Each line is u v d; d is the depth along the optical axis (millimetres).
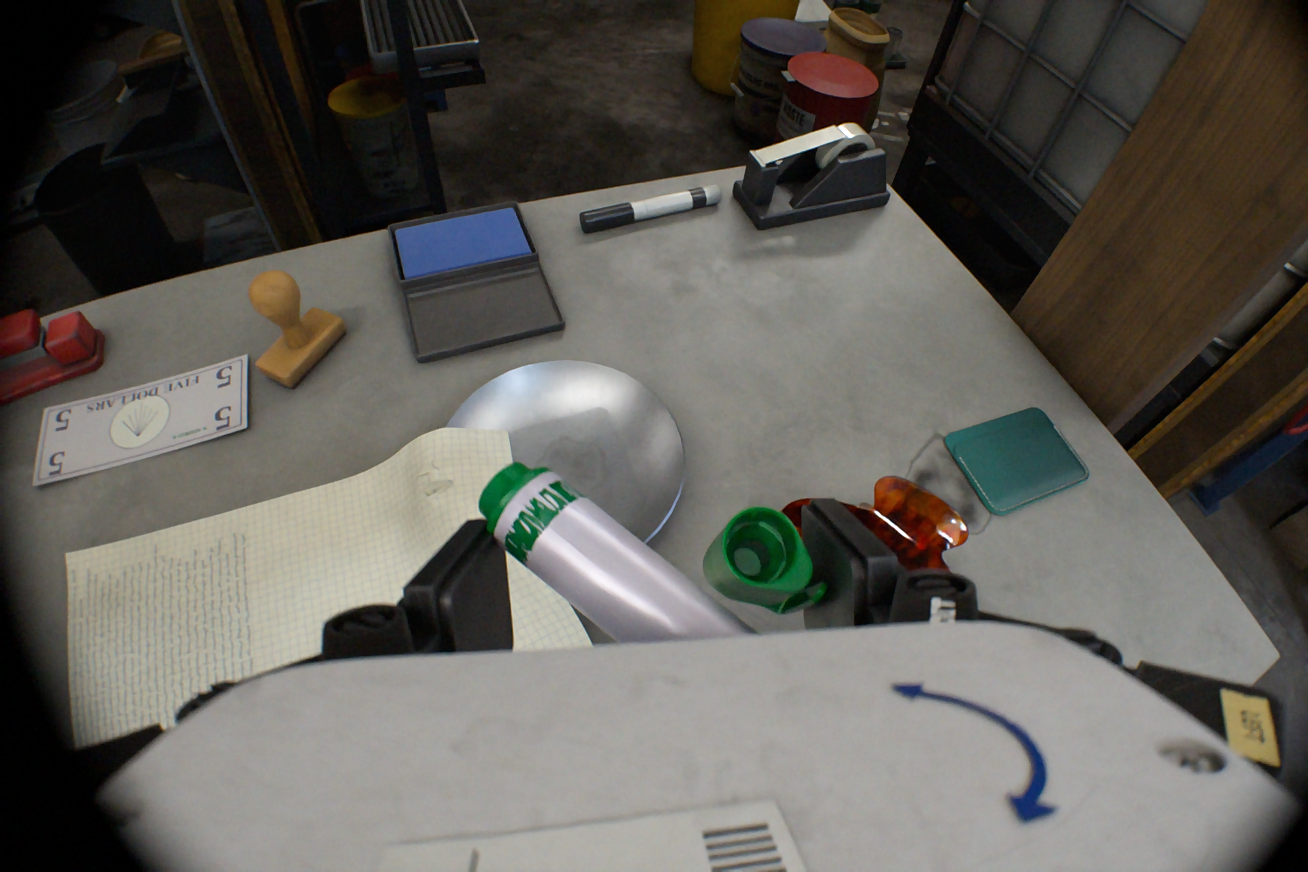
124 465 370
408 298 477
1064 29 1456
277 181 1425
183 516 358
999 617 96
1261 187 340
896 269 570
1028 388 503
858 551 107
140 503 358
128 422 388
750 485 420
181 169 1351
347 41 1836
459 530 125
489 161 2138
